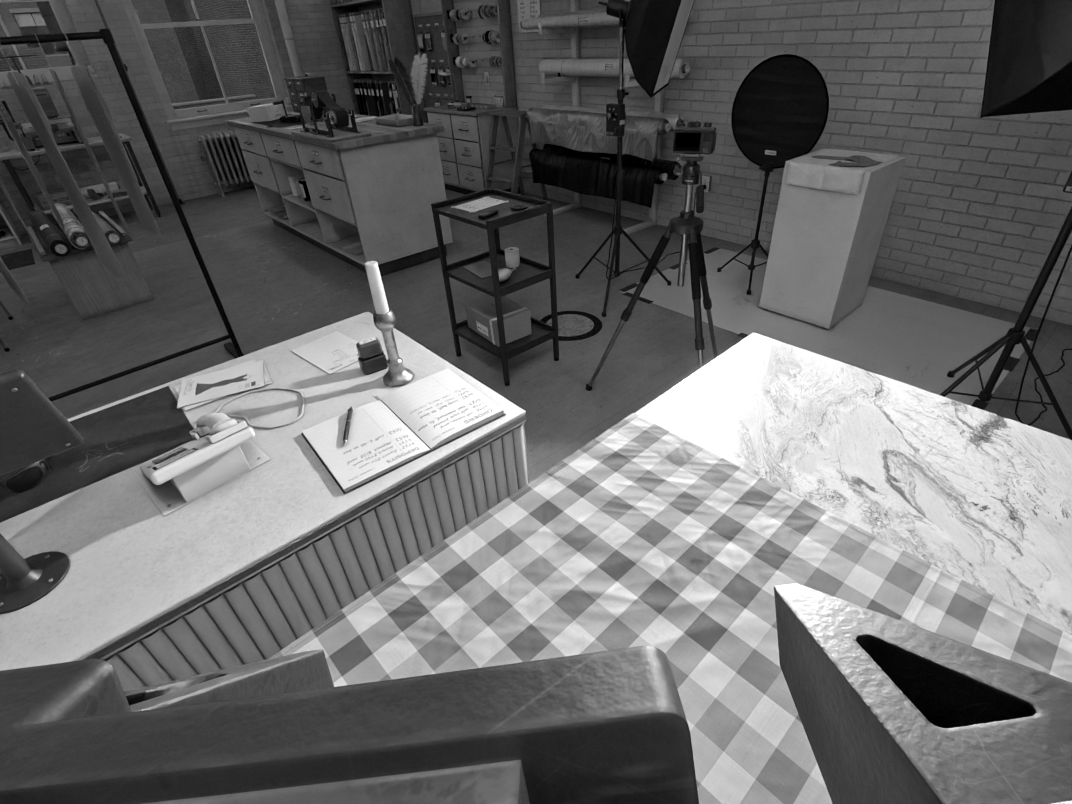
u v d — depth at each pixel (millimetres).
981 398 2168
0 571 818
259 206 5879
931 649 72
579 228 4642
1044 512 678
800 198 2755
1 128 5106
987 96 1693
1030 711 61
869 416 857
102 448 1141
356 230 4392
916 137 3033
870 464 767
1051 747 55
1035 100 1669
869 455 782
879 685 67
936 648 72
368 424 1148
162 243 4938
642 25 2497
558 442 2270
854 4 2988
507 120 5276
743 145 3210
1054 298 2870
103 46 5352
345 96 7035
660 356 2807
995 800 51
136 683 821
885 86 3041
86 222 2348
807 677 83
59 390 2836
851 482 740
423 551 1141
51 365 3075
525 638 574
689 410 895
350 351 1440
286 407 1235
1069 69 1564
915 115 2994
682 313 3201
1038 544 638
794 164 2702
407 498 1050
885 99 3067
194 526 941
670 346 2888
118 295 3668
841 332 2919
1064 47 1539
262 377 1339
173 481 966
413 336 3135
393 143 3588
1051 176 2682
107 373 2961
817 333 2923
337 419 1168
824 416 863
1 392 768
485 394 1238
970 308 3080
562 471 787
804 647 83
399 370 1283
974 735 58
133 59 5540
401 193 3765
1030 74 1598
